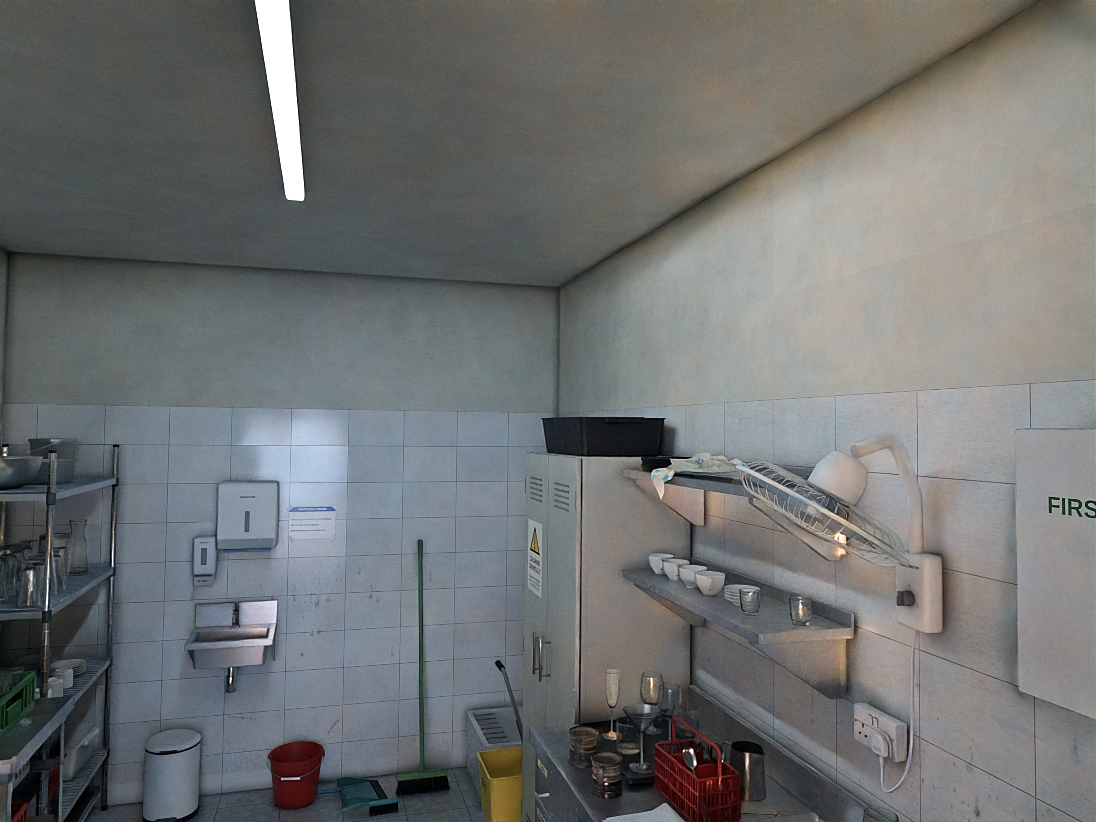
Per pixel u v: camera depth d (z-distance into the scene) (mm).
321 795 3978
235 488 3938
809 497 1956
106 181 2696
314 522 4162
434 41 1697
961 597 1665
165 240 3543
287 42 1638
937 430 1741
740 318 2578
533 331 4539
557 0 1530
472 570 4389
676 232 3065
